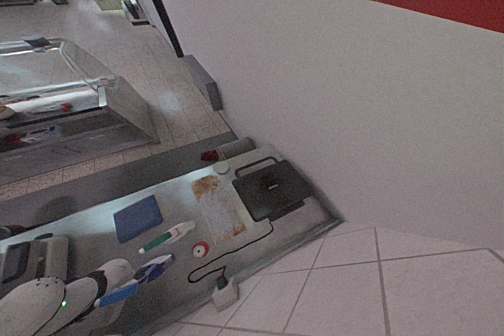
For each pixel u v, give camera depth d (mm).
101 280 506
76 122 1396
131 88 2015
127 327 522
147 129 1719
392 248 390
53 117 1079
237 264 632
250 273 575
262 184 719
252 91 841
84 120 1414
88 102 1166
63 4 5276
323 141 535
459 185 273
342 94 381
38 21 4290
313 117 517
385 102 308
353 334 243
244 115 1205
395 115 304
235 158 933
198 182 834
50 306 347
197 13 966
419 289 265
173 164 1770
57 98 1182
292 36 423
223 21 723
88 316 477
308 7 345
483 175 241
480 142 226
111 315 531
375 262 369
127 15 4454
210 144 1956
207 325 414
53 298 350
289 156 853
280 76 559
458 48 202
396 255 362
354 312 276
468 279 247
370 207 498
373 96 321
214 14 768
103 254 637
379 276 326
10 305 314
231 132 2087
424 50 228
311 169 711
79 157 1572
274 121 793
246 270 601
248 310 401
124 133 1526
